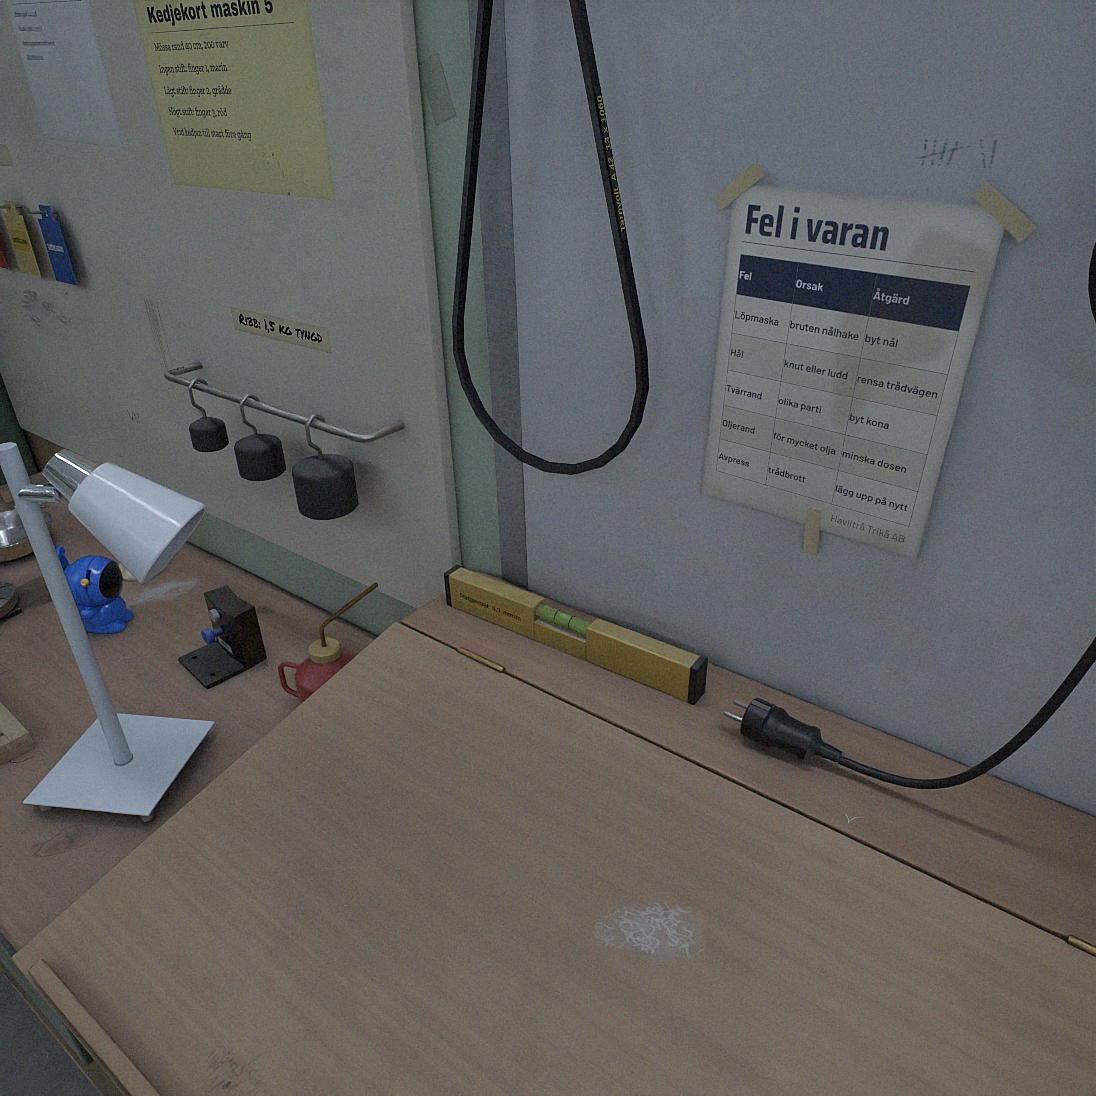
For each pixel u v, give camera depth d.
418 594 1.080
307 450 1.097
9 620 1.274
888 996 0.557
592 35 0.653
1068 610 0.616
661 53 0.627
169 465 1.358
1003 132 0.520
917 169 0.556
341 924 0.648
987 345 0.575
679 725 0.762
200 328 1.131
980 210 0.537
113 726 0.944
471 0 0.702
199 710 1.084
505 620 0.892
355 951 0.629
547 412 0.845
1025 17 0.490
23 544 1.408
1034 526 0.606
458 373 0.831
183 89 0.944
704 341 0.705
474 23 0.709
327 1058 0.573
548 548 0.927
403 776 0.751
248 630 1.134
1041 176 0.517
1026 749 0.681
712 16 0.594
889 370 0.614
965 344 0.575
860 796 0.684
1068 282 0.532
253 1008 0.606
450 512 0.980
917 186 0.561
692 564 0.813
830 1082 0.523
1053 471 0.583
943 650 0.690
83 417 1.485
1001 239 0.537
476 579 0.907
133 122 1.029
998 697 0.677
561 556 0.920
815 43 0.562
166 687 1.126
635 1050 0.552
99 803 0.920
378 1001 0.598
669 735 0.751
